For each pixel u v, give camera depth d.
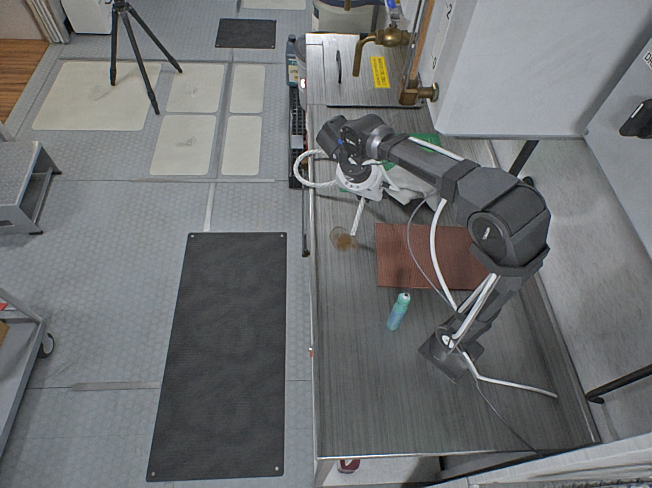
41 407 1.548
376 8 2.680
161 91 2.581
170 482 1.437
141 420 1.541
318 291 0.912
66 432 1.506
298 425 1.559
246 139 2.383
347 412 0.776
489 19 0.499
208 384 1.622
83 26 2.819
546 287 0.865
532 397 0.809
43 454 1.464
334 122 0.723
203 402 1.584
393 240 0.993
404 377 0.818
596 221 0.717
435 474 1.443
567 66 0.558
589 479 0.843
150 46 2.836
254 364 1.674
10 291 1.797
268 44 2.915
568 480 0.840
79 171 2.190
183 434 1.520
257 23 3.054
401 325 0.878
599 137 0.550
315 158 1.135
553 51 0.538
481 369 0.834
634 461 0.513
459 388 0.811
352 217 1.030
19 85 2.545
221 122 2.451
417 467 1.456
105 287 1.830
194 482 1.441
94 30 2.845
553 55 0.543
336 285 0.923
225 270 1.904
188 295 1.825
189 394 1.598
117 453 1.478
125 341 1.702
